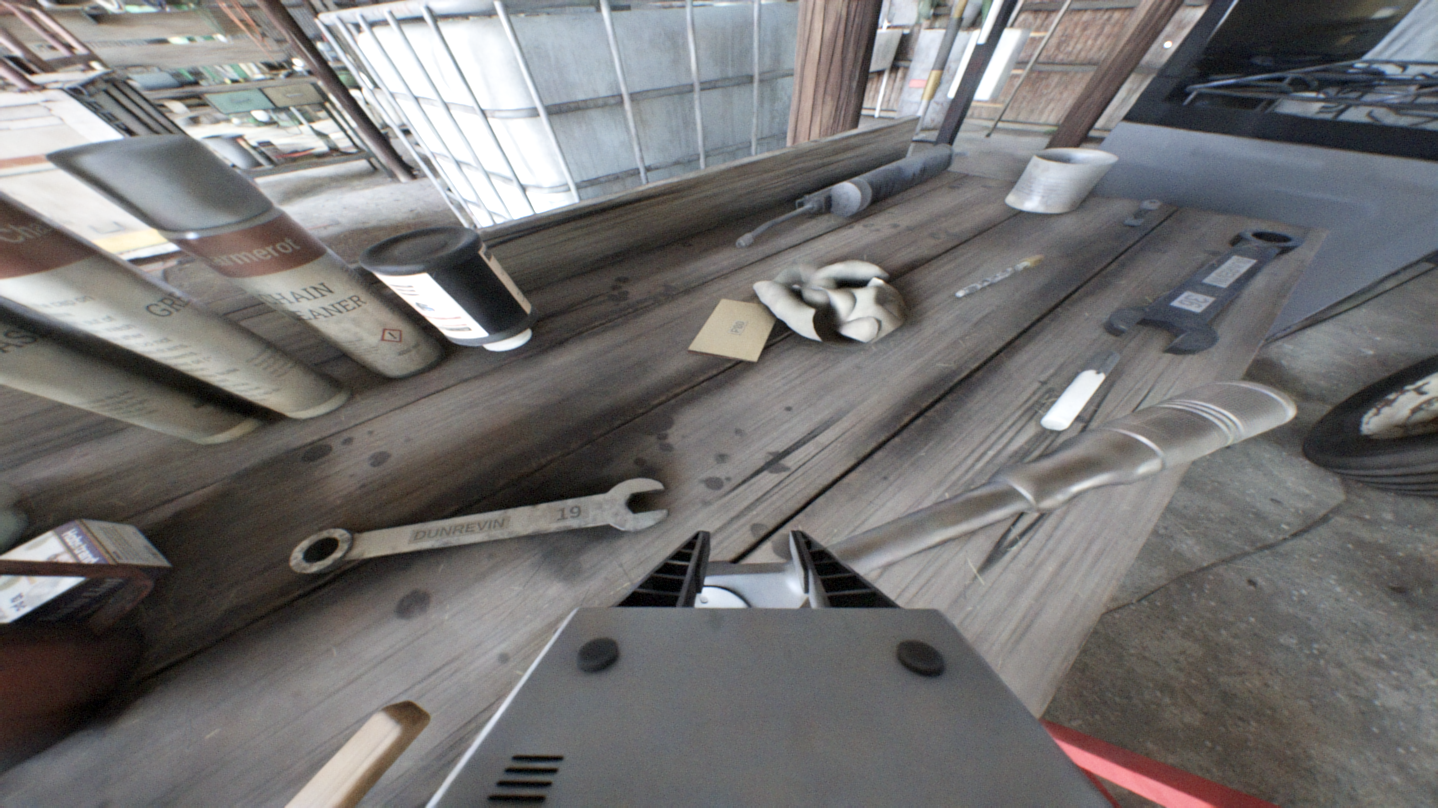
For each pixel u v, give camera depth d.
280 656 0.204
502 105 0.761
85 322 0.217
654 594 0.101
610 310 0.428
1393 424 1.030
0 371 0.218
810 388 0.329
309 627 0.213
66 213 1.203
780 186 0.601
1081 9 3.305
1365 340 1.495
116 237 1.291
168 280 2.313
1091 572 0.216
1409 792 0.670
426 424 0.318
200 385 0.291
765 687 0.050
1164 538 0.994
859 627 0.062
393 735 0.151
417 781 0.168
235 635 0.212
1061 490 0.128
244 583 0.232
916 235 0.532
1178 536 0.996
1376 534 0.979
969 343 0.363
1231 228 0.507
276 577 0.233
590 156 0.891
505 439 0.303
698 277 0.473
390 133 4.912
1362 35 0.886
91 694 0.185
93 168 0.188
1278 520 1.015
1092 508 0.243
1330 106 0.801
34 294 0.199
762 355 0.363
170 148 0.198
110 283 0.213
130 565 0.222
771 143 1.183
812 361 0.354
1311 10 0.770
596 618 0.066
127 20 2.633
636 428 0.306
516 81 0.726
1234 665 0.804
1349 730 0.728
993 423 0.294
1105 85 1.492
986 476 0.262
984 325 0.382
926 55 3.629
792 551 0.139
